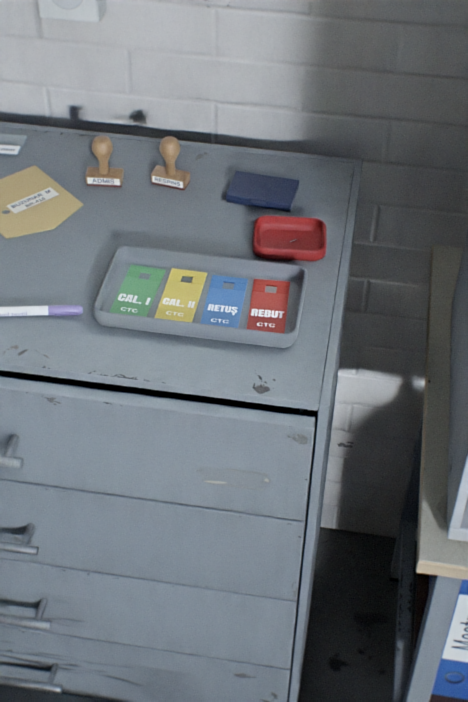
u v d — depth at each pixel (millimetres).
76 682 1658
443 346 1484
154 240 1403
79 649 1590
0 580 1498
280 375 1223
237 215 1446
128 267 1354
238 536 1343
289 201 1449
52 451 1289
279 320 1283
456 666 1671
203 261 1348
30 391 1224
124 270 1350
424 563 1222
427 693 1462
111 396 1219
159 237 1407
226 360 1240
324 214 1451
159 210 1451
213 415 1201
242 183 1478
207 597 1445
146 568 1422
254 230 1391
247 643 1506
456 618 1585
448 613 1330
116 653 1581
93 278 1344
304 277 1313
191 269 1353
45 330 1272
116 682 1638
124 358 1239
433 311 1538
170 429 1228
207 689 1609
